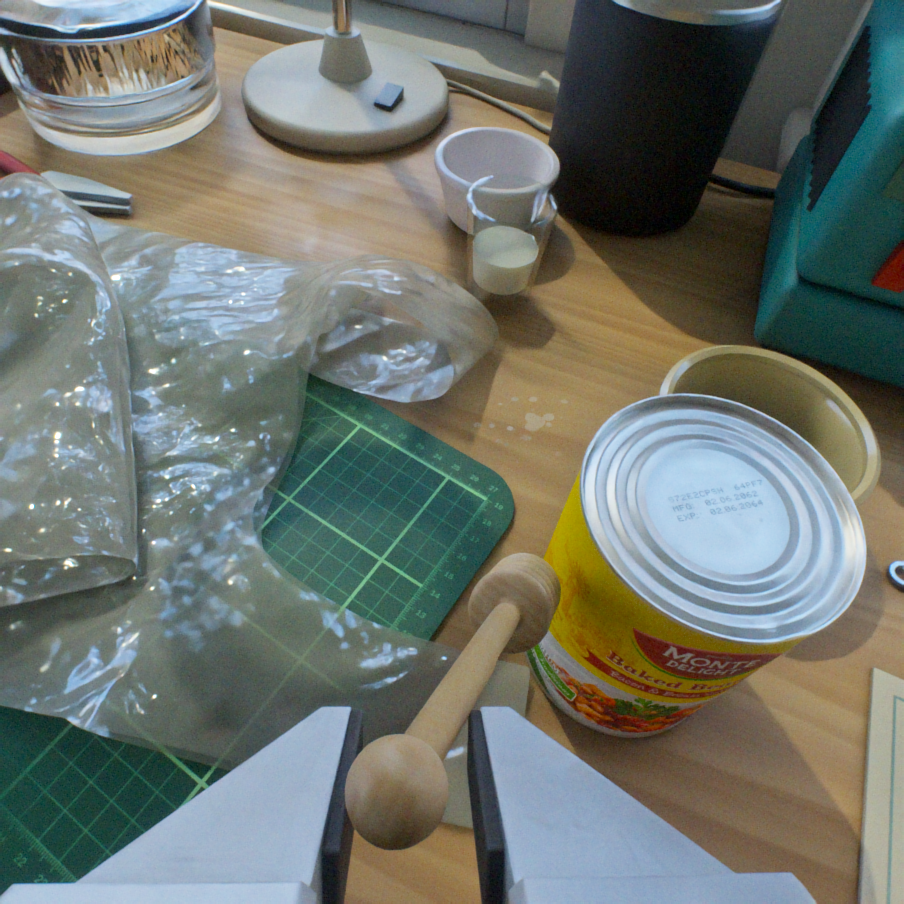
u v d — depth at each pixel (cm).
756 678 24.3
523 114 48.3
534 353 33.8
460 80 51.8
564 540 18.4
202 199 40.1
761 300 35.0
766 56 49.7
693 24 30.6
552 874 6.5
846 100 31.1
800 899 6.0
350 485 28.0
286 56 48.3
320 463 28.5
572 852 6.9
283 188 41.3
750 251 40.5
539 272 37.9
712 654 15.5
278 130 43.5
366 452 29.0
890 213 26.7
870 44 31.0
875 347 31.5
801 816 21.6
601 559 15.9
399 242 38.7
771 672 24.5
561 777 8.3
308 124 43.0
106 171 41.2
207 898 5.9
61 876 19.1
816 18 46.8
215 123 45.5
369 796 7.0
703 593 15.4
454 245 38.9
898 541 28.4
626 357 34.1
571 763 8.6
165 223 38.4
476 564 26.1
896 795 22.0
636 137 35.2
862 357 32.1
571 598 18.4
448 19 56.6
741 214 42.9
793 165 39.5
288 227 38.9
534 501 28.4
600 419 31.5
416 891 19.7
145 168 41.7
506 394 32.0
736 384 29.3
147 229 38.0
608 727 22.2
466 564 26.1
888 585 27.0
